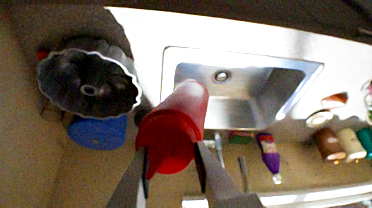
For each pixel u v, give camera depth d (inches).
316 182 35.44
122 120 28.05
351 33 27.91
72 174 29.87
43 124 25.64
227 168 34.85
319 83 27.08
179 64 31.46
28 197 21.78
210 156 5.05
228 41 21.15
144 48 21.13
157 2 23.01
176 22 19.15
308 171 36.78
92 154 32.60
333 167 38.14
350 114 33.90
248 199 3.53
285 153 38.74
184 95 7.97
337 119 34.80
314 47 22.32
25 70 21.05
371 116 32.28
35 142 23.75
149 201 29.34
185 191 31.17
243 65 32.48
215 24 19.57
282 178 35.10
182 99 7.36
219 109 36.41
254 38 21.06
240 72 33.61
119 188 4.02
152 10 18.11
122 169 31.85
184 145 5.68
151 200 29.49
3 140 17.76
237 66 32.56
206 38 20.71
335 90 28.47
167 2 23.40
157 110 6.19
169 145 5.58
